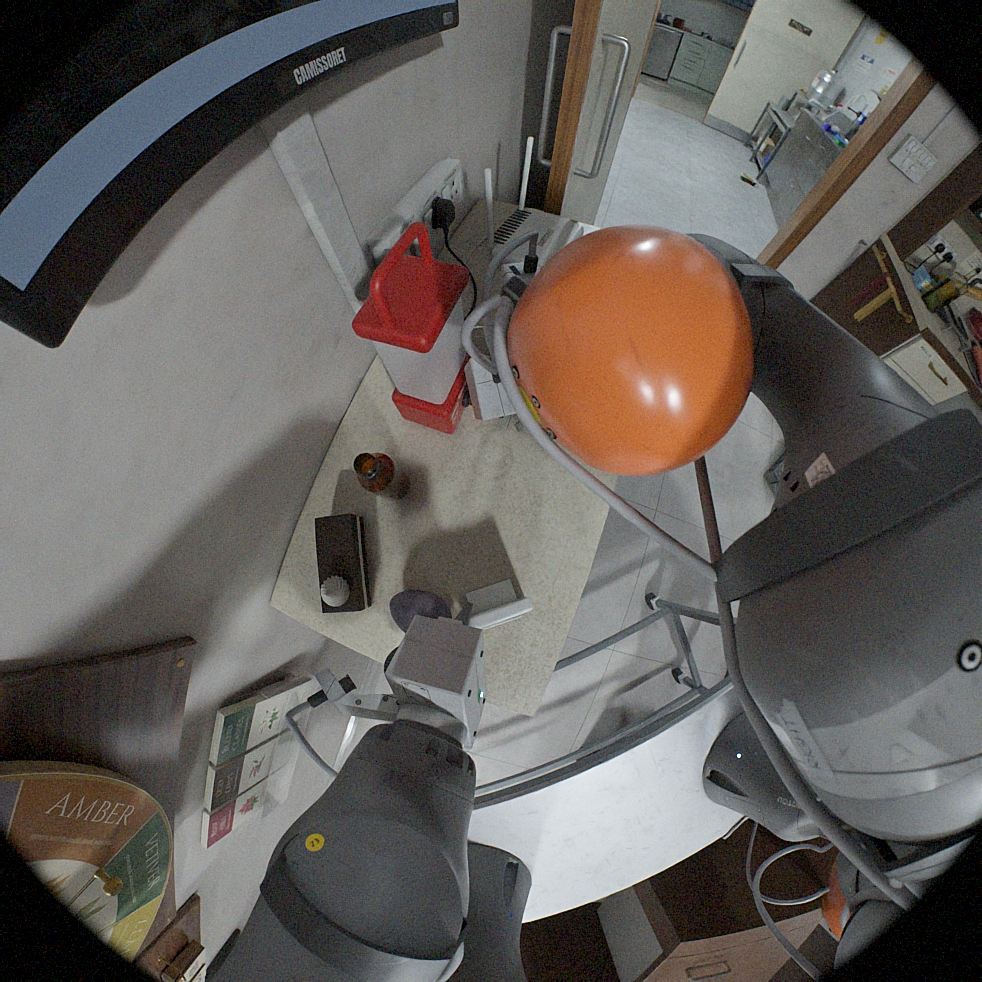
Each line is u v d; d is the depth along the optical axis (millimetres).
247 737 343
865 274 767
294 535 415
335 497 427
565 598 401
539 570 409
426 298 248
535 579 406
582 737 1082
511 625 394
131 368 144
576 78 320
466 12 196
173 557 222
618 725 1090
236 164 141
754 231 1730
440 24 143
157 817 148
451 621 265
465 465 437
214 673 298
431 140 327
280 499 371
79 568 130
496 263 221
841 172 561
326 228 245
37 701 78
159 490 196
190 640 244
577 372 112
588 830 406
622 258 92
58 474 109
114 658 153
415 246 365
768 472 1300
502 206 554
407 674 216
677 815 404
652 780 427
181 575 235
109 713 138
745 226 1736
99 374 122
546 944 602
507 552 413
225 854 304
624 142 1952
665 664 1142
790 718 67
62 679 102
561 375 119
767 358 142
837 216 721
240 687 356
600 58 305
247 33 56
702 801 409
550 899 362
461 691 205
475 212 549
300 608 395
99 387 125
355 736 1075
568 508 425
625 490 1295
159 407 177
